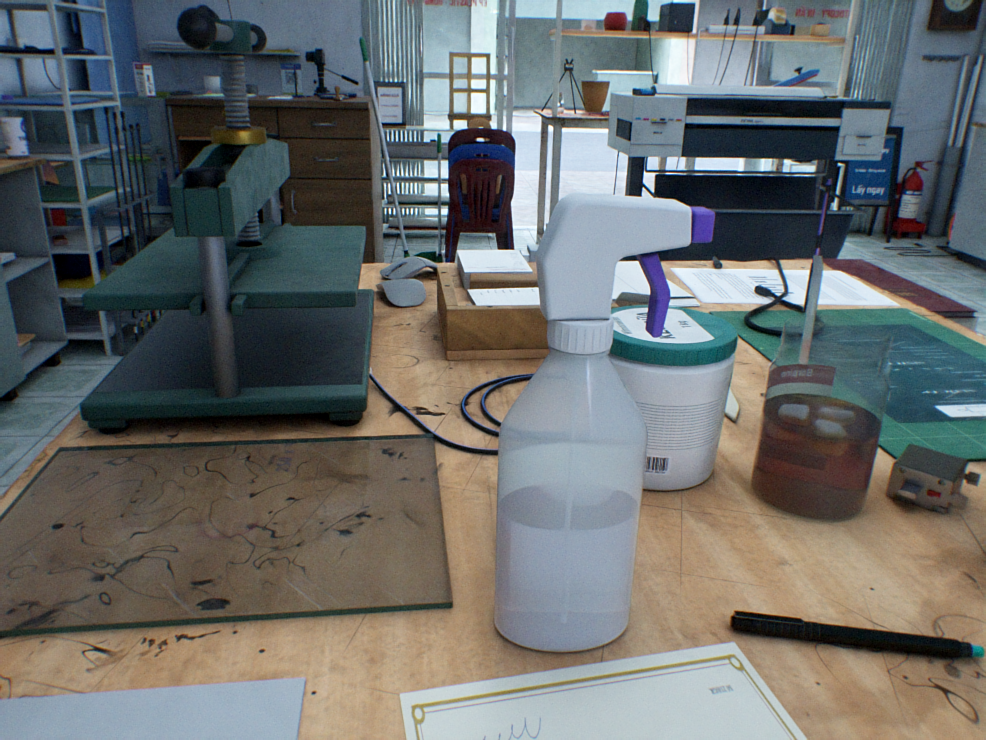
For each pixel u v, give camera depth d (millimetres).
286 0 4853
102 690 420
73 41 4152
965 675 445
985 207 4561
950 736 404
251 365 778
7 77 3521
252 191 727
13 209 2705
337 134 3641
